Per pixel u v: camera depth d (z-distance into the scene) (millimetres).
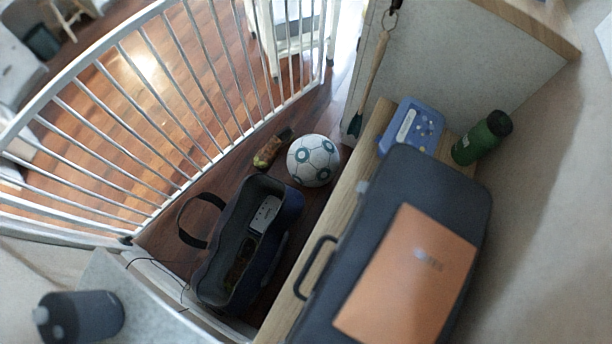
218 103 1248
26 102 1293
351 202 570
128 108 1241
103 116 1224
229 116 1218
